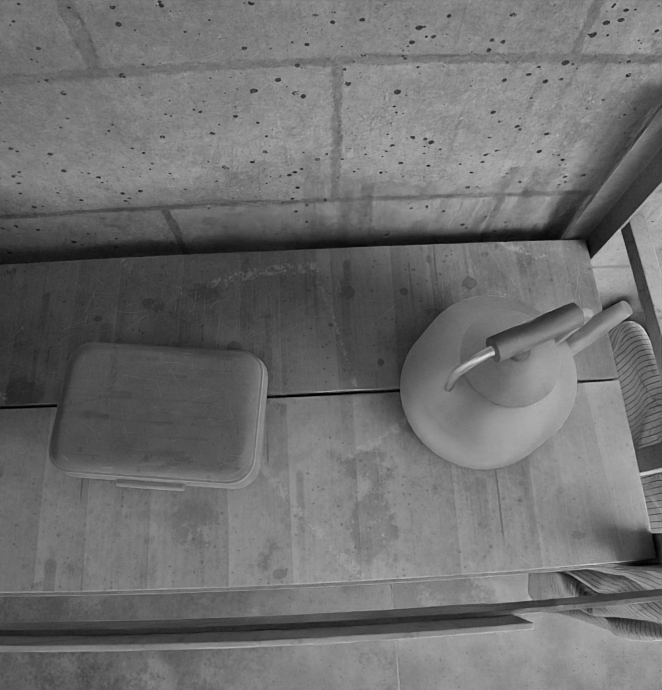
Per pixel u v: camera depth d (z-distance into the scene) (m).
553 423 0.508
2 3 0.372
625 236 0.687
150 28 0.403
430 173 0.591
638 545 0.555
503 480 0.579
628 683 1.825
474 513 0.568
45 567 0.548
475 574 0.564
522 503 0.571
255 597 1.932
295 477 0.581
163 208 0.629
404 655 1.866
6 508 0.568
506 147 0.554
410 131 0.527
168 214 0.641
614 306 0.523
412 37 0.423
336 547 0.556
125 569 0.548
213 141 0.527
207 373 0.543
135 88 0.458
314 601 1.927
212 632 0.356
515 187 0.622
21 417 0.602
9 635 0.353
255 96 0.475
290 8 0.394
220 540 0.558
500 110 0.504
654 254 0.659
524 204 0.656
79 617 1.904
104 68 0.435
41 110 0.473
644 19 0.410
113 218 0.642
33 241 0.678
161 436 0.521
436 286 0.659
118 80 0.448
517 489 0.576
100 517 0.566
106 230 0.665
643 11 0.403
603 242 0.647
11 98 0.457
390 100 0.487
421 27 0.415
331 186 0.606
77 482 0.578
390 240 0.724
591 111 0.507
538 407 0.495
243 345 0.632
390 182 0.604
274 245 0.722
